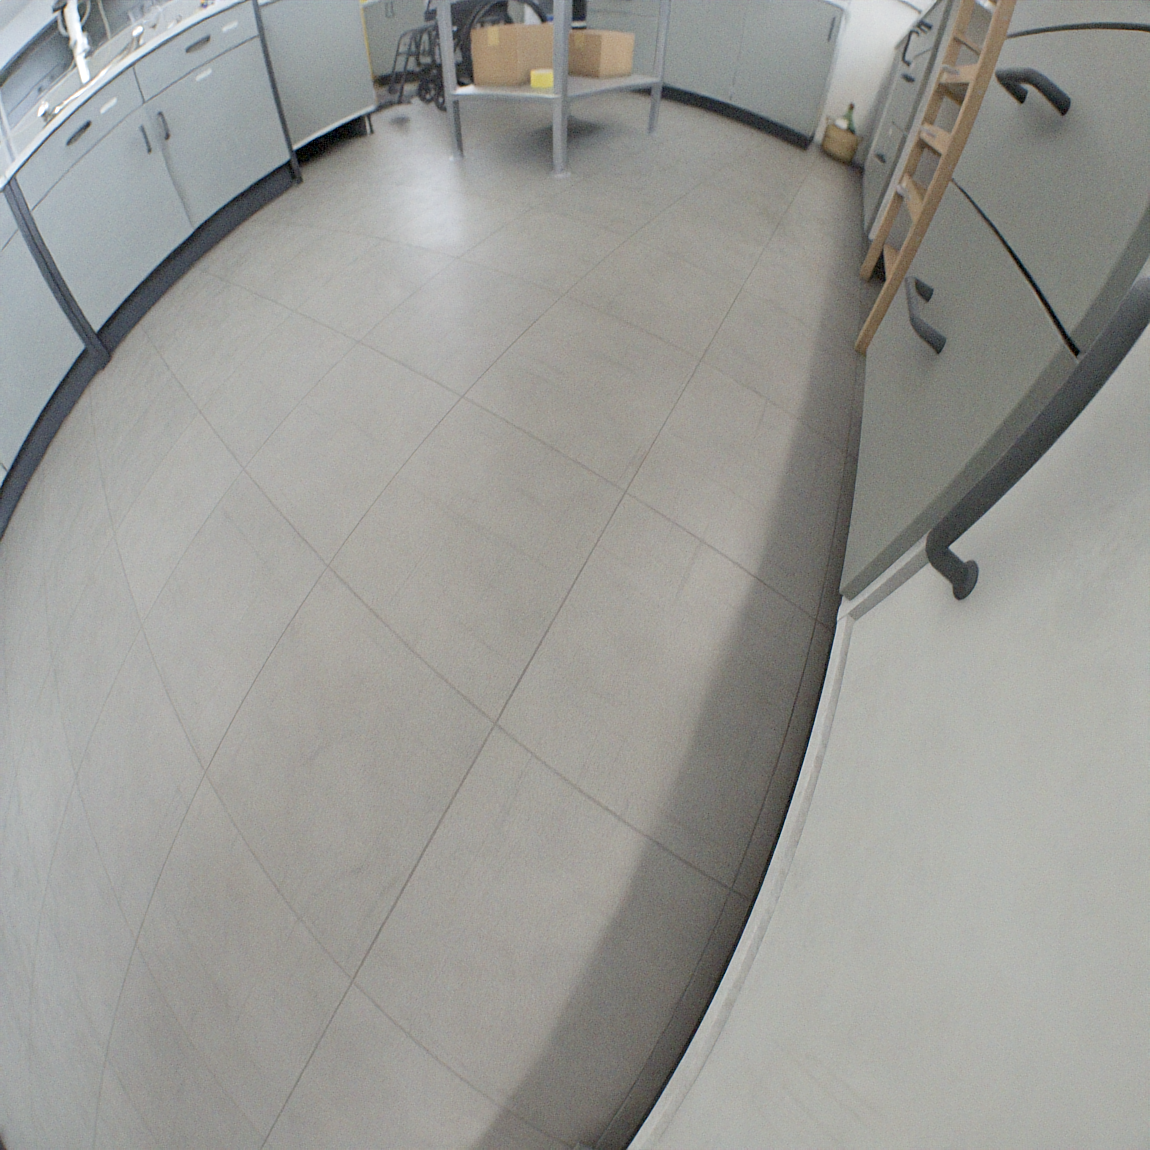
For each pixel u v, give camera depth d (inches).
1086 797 2.63
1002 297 7.43
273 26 28.12
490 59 36.77
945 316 11.68
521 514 21.90
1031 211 5.55
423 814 15.68
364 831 15.06
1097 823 2.24
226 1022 9.56
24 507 19.99
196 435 23.91
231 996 10.31
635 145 52.41
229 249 40.01
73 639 15.66
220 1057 8.46
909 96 25.06
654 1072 11.60
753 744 17.65
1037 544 5.50
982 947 3.35
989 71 8.68
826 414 27.09
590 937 14.12
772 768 17.20
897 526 11.99
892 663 10.39
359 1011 11.66
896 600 11.52
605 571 20.81
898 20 40.61
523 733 17.45
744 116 71.93
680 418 25.46
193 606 18.28
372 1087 10.11
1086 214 3.09
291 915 12.90
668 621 19.91
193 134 26.61
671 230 37.55
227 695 16.57
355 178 46.83
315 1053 10.25
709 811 16.41
